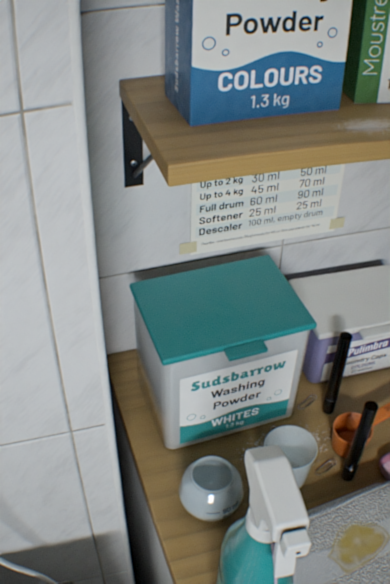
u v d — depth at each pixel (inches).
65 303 20.53
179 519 27.36
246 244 32.76
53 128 16.64
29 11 14.36
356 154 21.73
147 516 31.35
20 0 14.10
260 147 20.92
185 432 29.36
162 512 27.60
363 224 34.49
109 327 33.65
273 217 32.17
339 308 32.16
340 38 21.42
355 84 23.50
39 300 20.13
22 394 22.50
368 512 25.83
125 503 43.06
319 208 32.69
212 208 30.71
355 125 22.51
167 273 32.54
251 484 17.50
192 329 27.16
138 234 30.50
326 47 21.50
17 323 20.43
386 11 21.56
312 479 28.98
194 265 32.74
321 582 23.51
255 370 28.21
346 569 23.89
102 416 24.52
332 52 21.71
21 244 18.63
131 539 45.19
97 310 21.10
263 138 21.41
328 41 21.36
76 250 19.38
